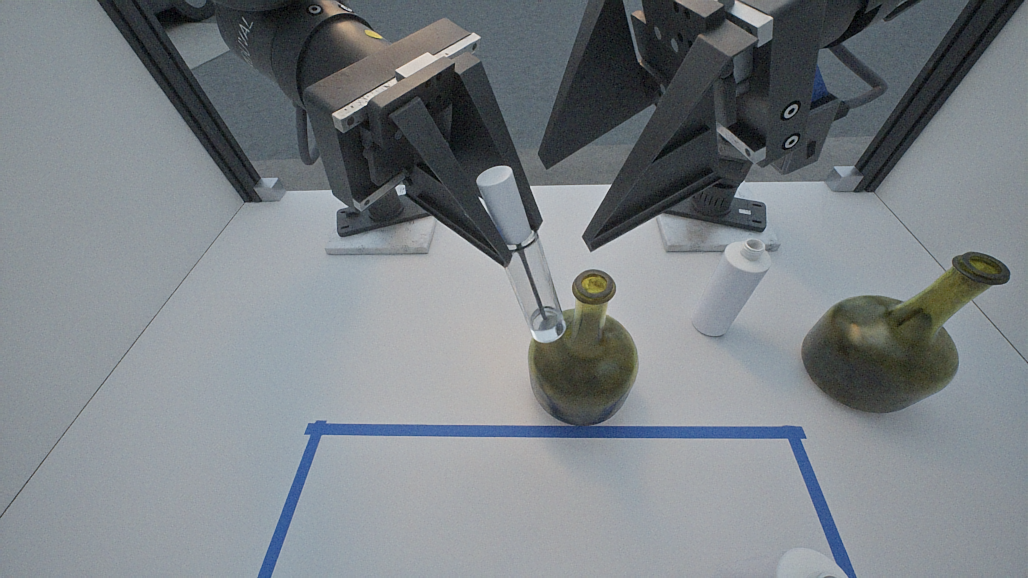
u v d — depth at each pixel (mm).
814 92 193
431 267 661
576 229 706
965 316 546
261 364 552
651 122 152
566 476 437
